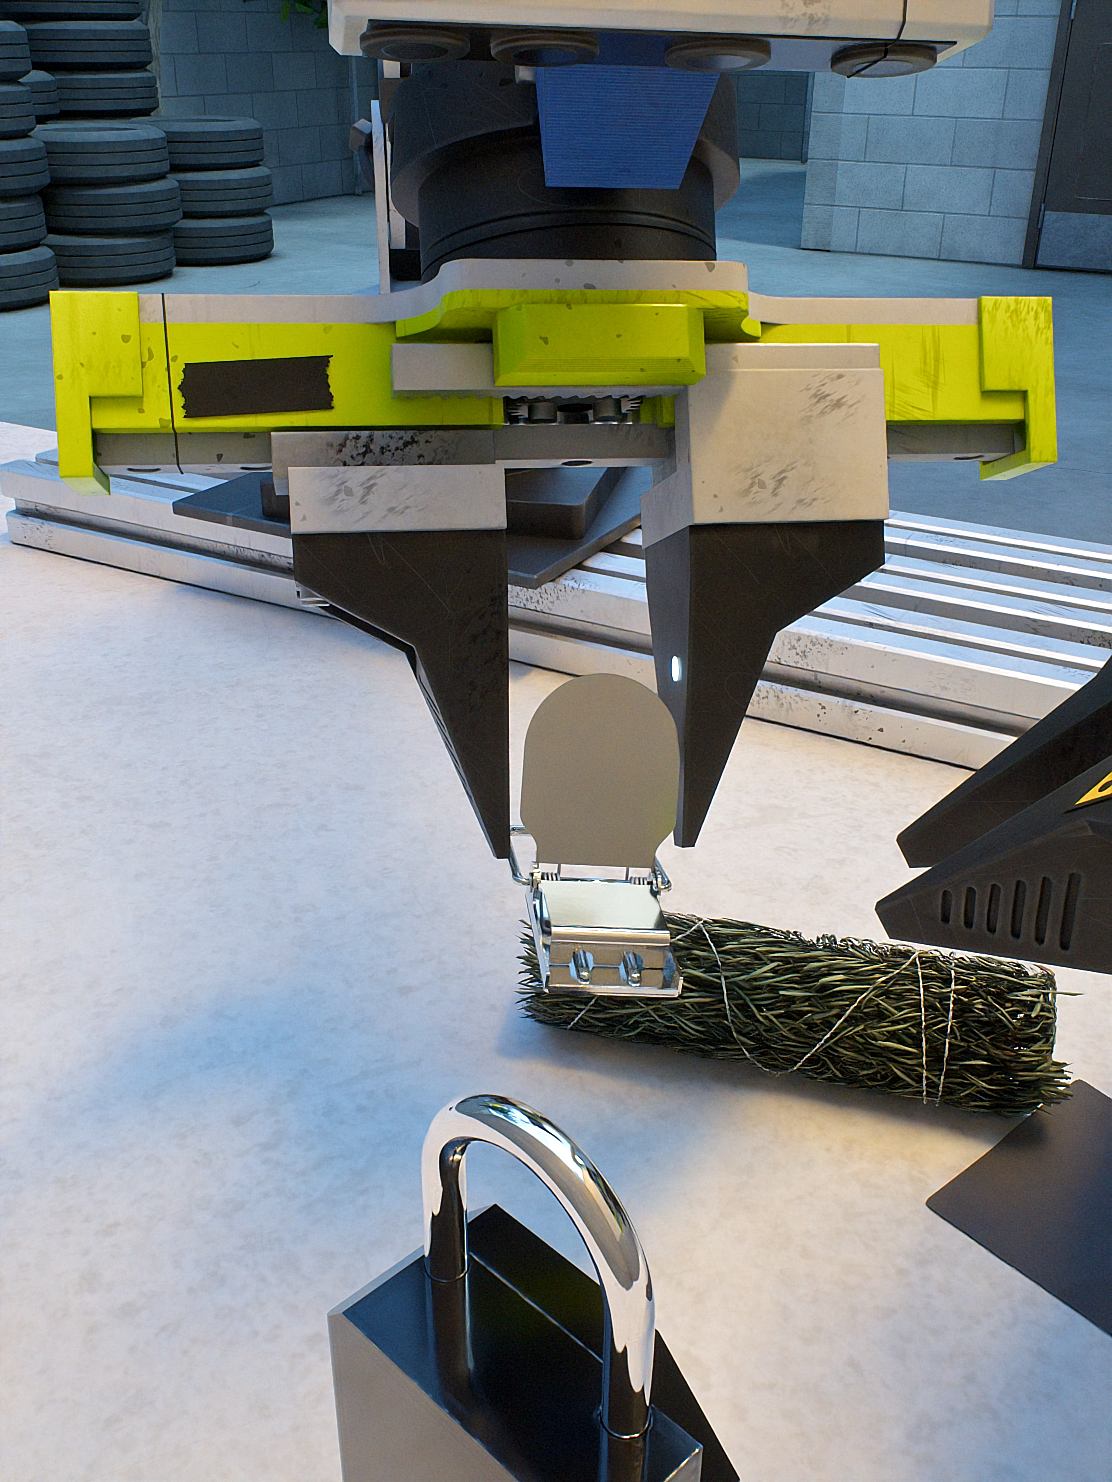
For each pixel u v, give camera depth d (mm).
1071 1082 355
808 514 257
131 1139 335
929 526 622
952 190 6391
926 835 252
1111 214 6081
